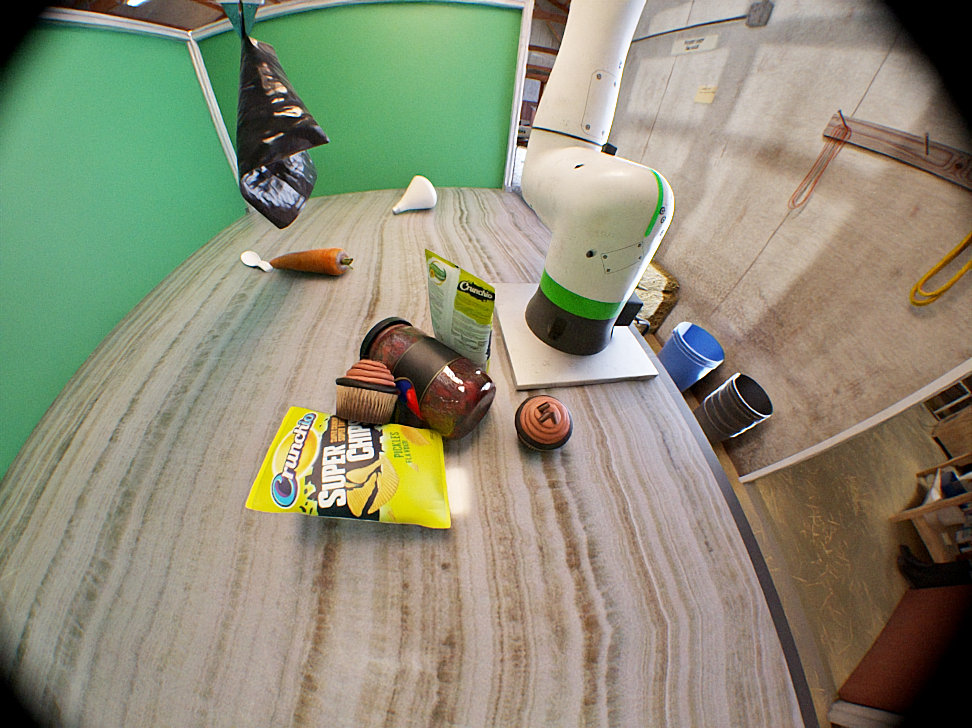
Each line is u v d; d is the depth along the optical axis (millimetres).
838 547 646
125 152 325
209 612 145
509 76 678
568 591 191
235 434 267
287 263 484
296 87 602
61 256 242
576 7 167
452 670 148
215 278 516
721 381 1102
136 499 191
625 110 1402
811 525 751
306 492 157
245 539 196
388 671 144
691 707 109
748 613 153
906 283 293
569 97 242
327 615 167
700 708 107
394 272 513
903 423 1137
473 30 544
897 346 340
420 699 131
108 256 355
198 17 1418
